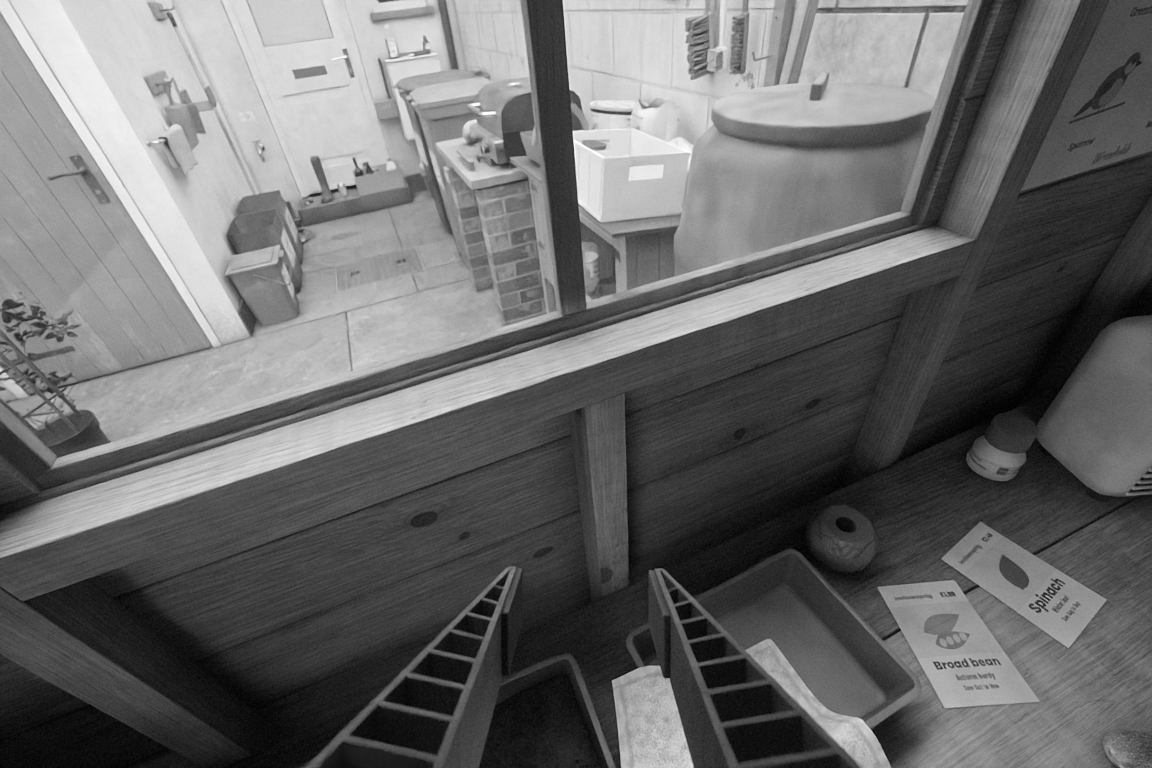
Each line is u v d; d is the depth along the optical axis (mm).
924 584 585
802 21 1119
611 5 1960
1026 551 605
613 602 605
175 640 450
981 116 471
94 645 368
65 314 1933
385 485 446
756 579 575
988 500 666
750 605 584
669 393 523
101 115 2171
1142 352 567
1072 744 460
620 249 1429
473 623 134
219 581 433
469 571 559
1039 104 434
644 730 458
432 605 567
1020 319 734
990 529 631
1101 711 477
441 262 3484
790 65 1170
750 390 574
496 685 130
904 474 711
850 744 431
